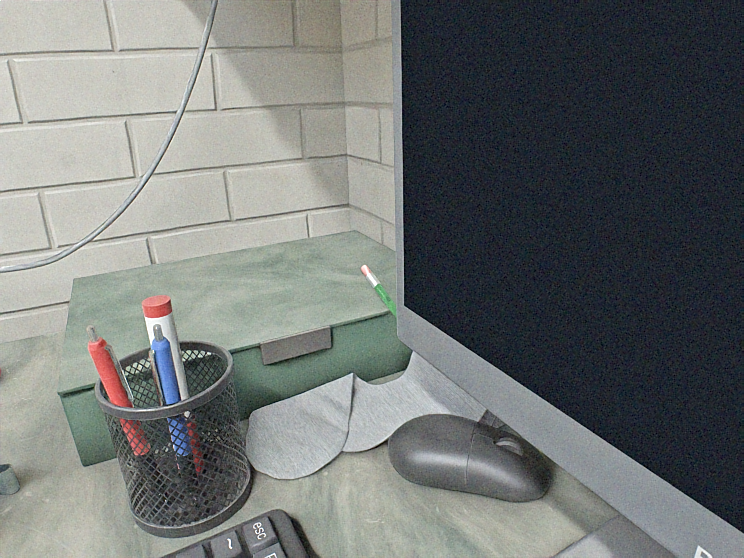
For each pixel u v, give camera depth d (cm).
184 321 43.7
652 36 15.1
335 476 35.4
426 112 26.5
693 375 16.1
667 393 17.1
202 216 68.1
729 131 13.7
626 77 16.2
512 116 21.1
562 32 18.0
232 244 71.2
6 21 51.8
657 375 17.3
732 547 15.9
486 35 21.4
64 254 56.2
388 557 29.0
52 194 59.1
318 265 56.3
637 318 17.6
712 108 14.0
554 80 18.8
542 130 19.8
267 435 39.3
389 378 47.1
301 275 53.5
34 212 58.7
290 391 42.9
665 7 14.5
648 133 15.9
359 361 45.4
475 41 22.1
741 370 14.7
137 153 62.0
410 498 33.3
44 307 62.4
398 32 27.4
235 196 69.3
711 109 14.0
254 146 68.3
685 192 15.2
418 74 26.5
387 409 42.2
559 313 21.0
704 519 16.7
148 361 33.9
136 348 39.3
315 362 43.2
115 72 58.1
